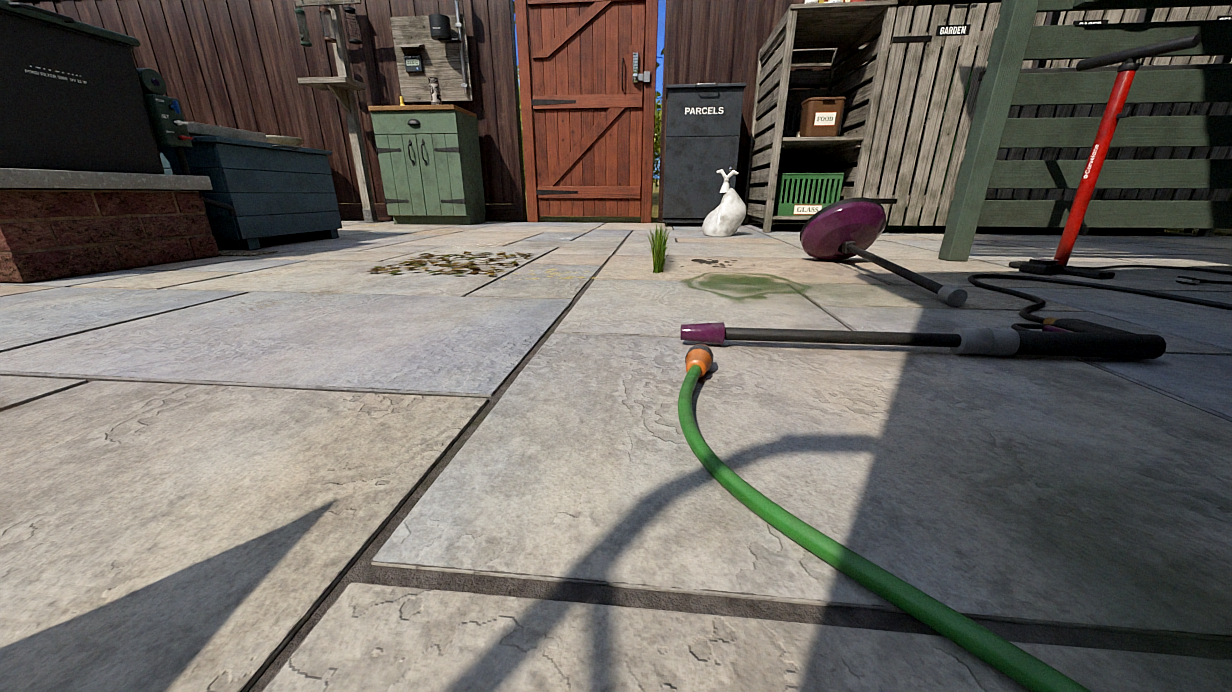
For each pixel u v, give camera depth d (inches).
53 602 11.09
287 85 152.26
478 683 9.26
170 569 12.06
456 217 143.51
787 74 103.66
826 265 63.08
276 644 10.08
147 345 29.74
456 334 32.09
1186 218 64.31
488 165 154.33
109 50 57.80
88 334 32.10
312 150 90.93
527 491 15.27
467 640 10.15
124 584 11.60
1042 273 55.57
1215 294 45.18
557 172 150.96
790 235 108.64
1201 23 56.77
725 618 10.69
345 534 13.30
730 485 14.75
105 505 14.53
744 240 96.85
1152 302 41.84
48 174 50.50
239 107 156.38
